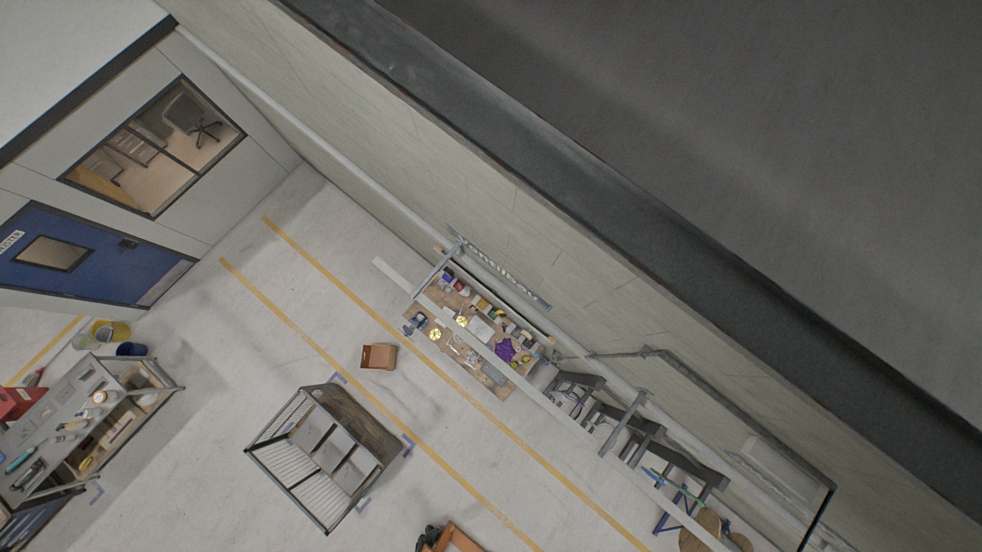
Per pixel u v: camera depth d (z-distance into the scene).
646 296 1.274
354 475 4.385
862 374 1.094
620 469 2.363
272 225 5.423
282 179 5.575
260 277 5.239
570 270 1.580
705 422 2.068
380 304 5.165
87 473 4.419
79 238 3.831
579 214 1.206
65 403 3.993
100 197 3.741
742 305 1.140
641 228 1.196
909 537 1.393
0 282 3.507
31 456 3.864
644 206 1.214
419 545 4.057
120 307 4.737
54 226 3.580
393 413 4.830
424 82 1.319
